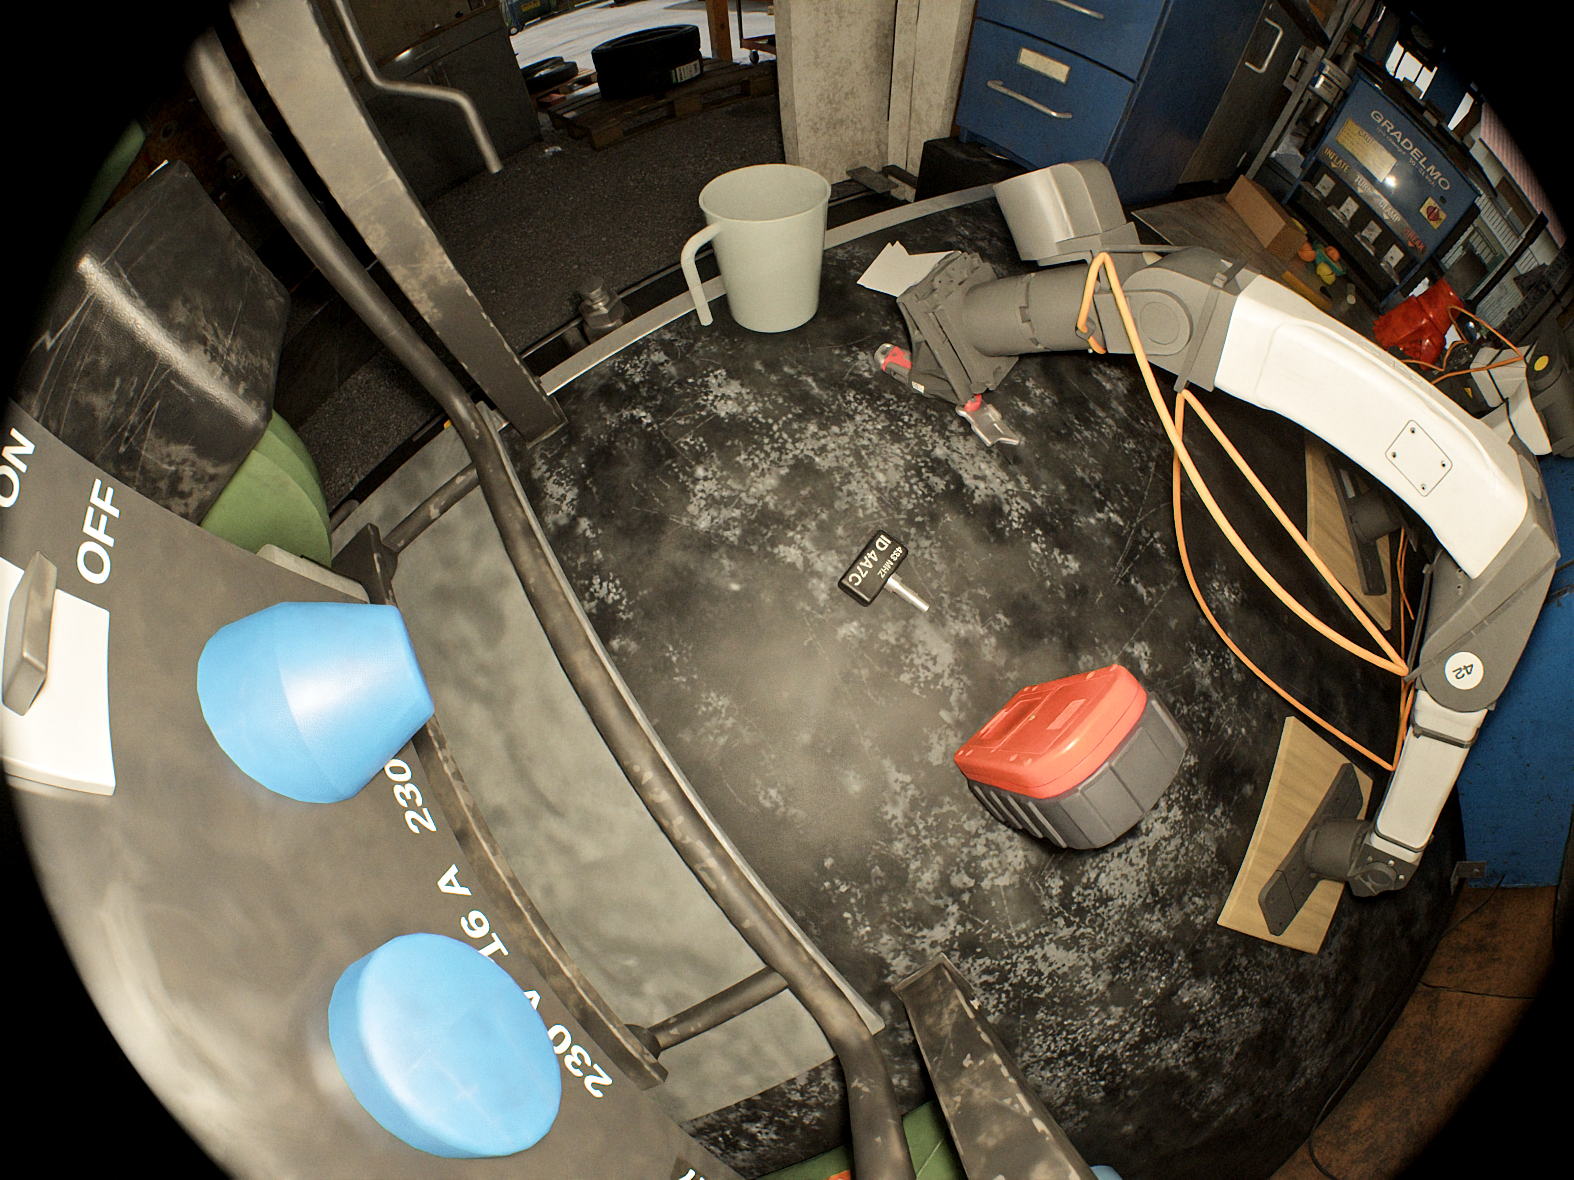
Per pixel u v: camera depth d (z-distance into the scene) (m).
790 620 0.369
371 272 1.383
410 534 0.321
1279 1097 0.185
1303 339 0.131
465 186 1.566
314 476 0.206
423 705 0.106
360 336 1.236
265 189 0.086
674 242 1.270
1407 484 0.113
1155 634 0.365
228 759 0.053
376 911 0.073
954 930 0.302
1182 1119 0.210
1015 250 0.505
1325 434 0.147
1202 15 0.180
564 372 0.440
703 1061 0.229
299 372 1.218
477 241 1.358
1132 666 0.358
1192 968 0.275
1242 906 0.279
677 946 0.256
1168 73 0.291
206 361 0.069
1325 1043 0.200
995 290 0.281
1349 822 0.246
